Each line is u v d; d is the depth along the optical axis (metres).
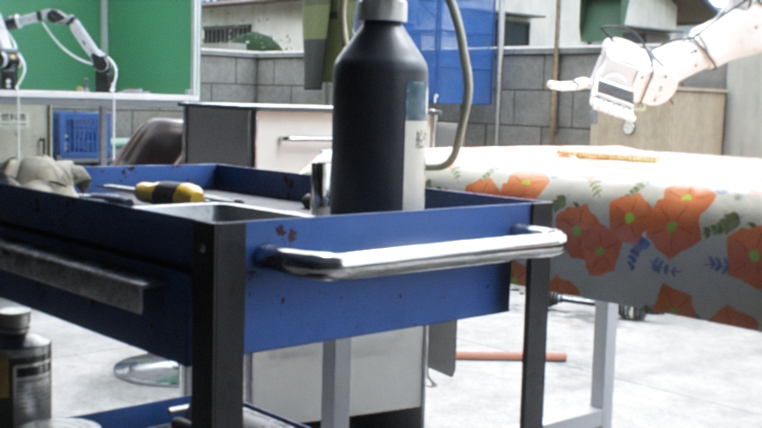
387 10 1.013
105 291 0.906
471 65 5.991
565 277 1.478
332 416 1.953
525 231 1.048
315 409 2.308
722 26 2.214
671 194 1.375
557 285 1.487
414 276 1.025
